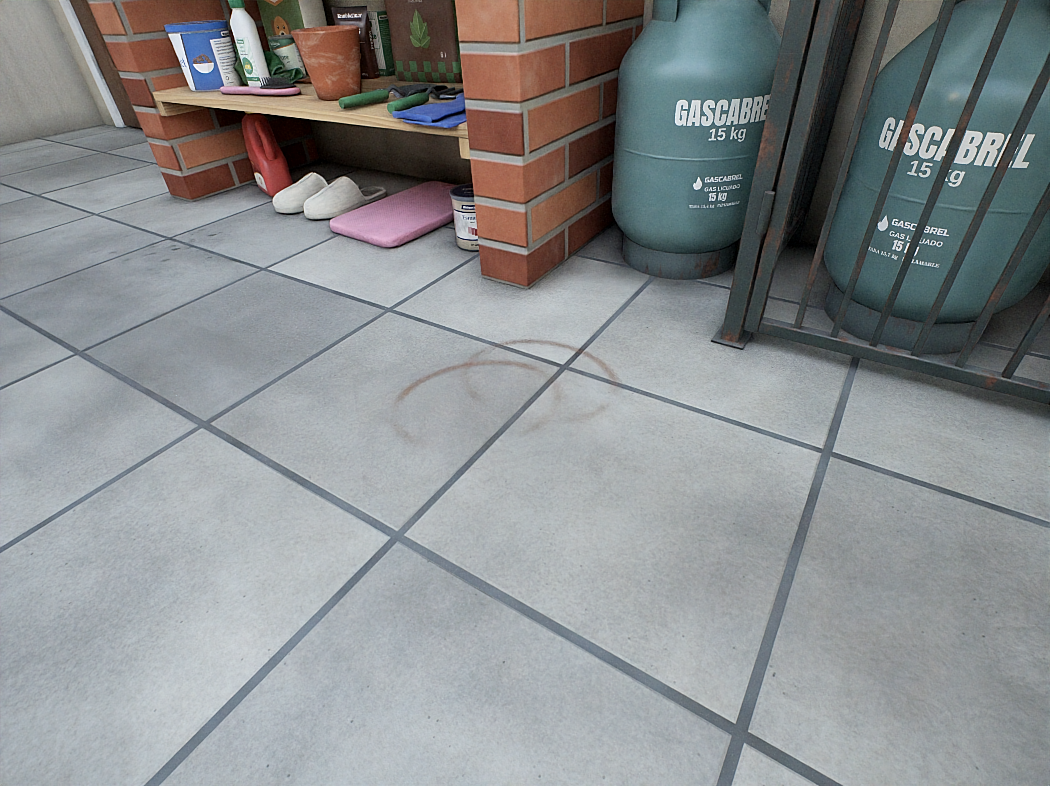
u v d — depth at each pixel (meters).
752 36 0.896
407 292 1.154
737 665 0.518
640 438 0.770
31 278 1.294
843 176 0.736
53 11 2.458
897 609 0.555
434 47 1.373
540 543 0.637
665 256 1.124
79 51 2.516
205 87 1.463
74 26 2.407
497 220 1.083
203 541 0.660
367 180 1.794
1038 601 0.555
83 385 0.932
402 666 0.531
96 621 0.583
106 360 0.992
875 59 0.656
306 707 0.505
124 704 0.514
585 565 0.611
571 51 1.006
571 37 0.993
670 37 0.919
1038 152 0.681
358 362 0.952
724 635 0.541
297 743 0.482
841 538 0.625
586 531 0.648
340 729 0.489
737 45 0.889
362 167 1.918
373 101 1.217
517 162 0.989
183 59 1.428
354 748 0.476
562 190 1.131
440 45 1.363
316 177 1.595
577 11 0.984
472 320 1.049
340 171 1.890
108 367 0.976
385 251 1.328
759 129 0.959
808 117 0.717
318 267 1.272
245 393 0.895
